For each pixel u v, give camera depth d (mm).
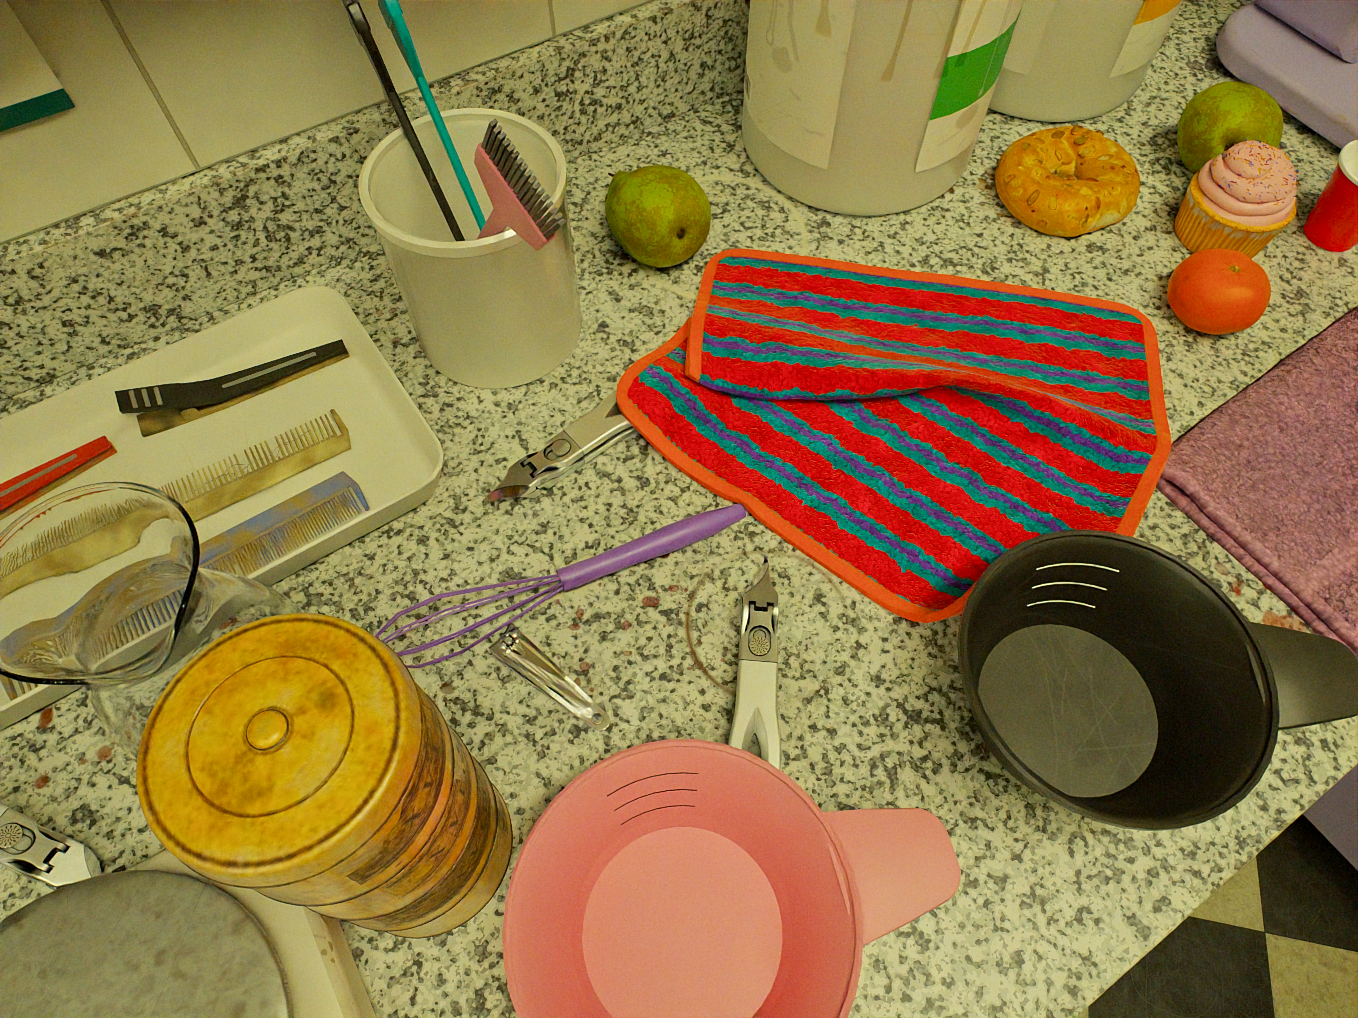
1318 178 605
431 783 260
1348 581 442
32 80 404
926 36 471
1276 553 449
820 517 464
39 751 405
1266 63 626
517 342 478
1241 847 390
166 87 440
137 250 480
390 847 250
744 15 596
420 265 428
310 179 506
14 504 461
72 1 393
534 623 438
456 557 456
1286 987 1178
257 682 241
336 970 337
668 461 486
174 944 326
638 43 564
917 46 476
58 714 413
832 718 416
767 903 373
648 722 414
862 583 445
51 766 401
